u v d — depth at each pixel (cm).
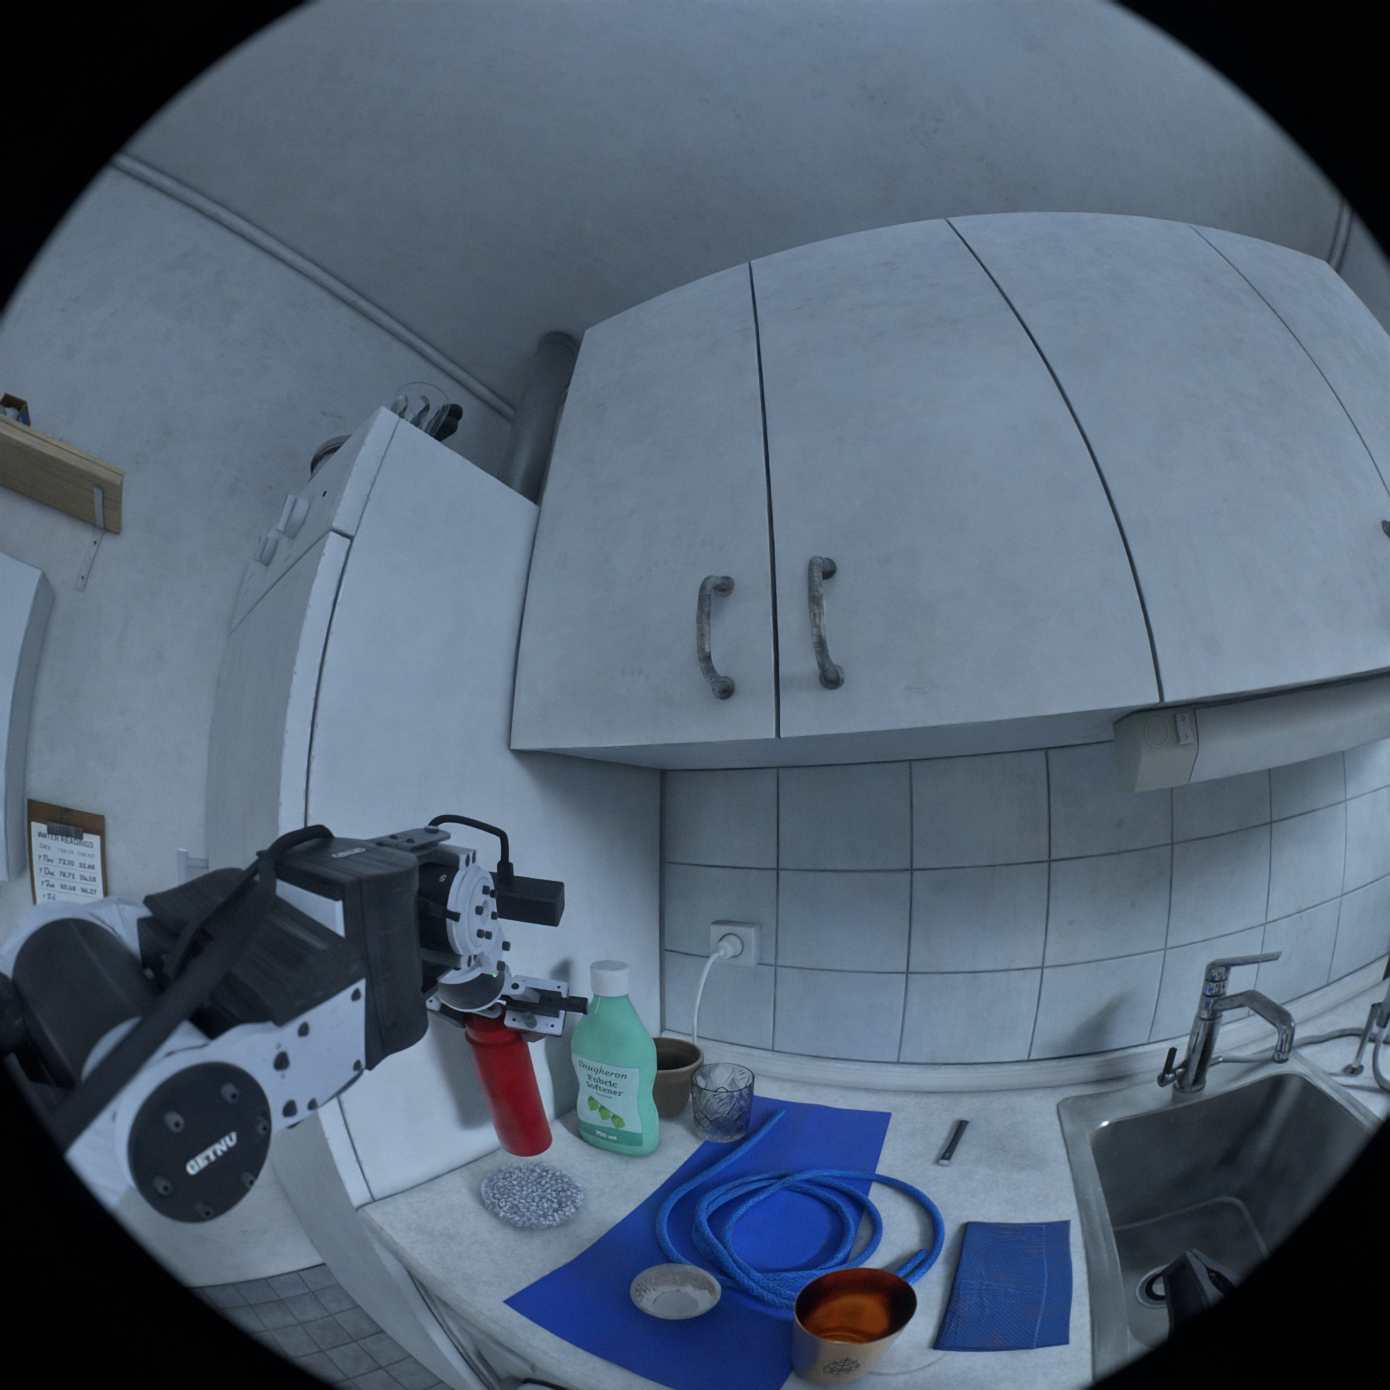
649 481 52.8
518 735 53.1
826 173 58.3
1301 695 22.3
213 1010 6.7
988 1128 38.2
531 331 100.9
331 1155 20.9
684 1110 52.0
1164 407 28.3
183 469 48.2
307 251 55.5
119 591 39.1
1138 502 29.3
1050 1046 46.2
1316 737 21.1
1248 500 23.5
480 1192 28.4
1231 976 34.3
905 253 44.9
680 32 26.7
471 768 48.7
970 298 39.6
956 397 38.6
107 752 36.4
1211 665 24.7
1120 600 29.3
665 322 60.5
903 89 34.7
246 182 27.4
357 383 82.8
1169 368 27.9
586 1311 14.6
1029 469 34.4
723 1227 26.9
